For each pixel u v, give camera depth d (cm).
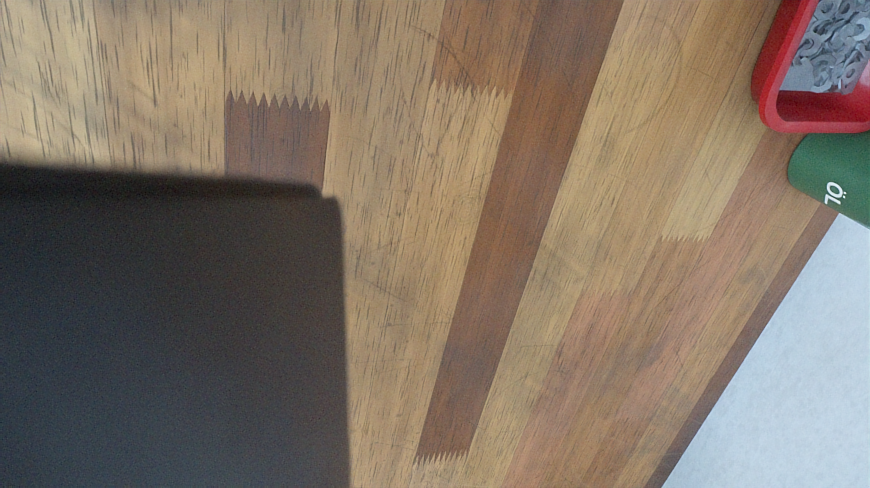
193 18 17.9
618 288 32.0
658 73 24.7
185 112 19.4
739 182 30.2
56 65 17.5
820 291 37.7
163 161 20.1
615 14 22.5
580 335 33.2
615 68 23.9
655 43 23.8
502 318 30.3
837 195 27.8
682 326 36.1
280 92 20.0
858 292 35.3
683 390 40.6
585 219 28.2
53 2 16.6
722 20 24.2
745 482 42.8
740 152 29.0
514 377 33.5
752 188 30.8
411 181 23.8
